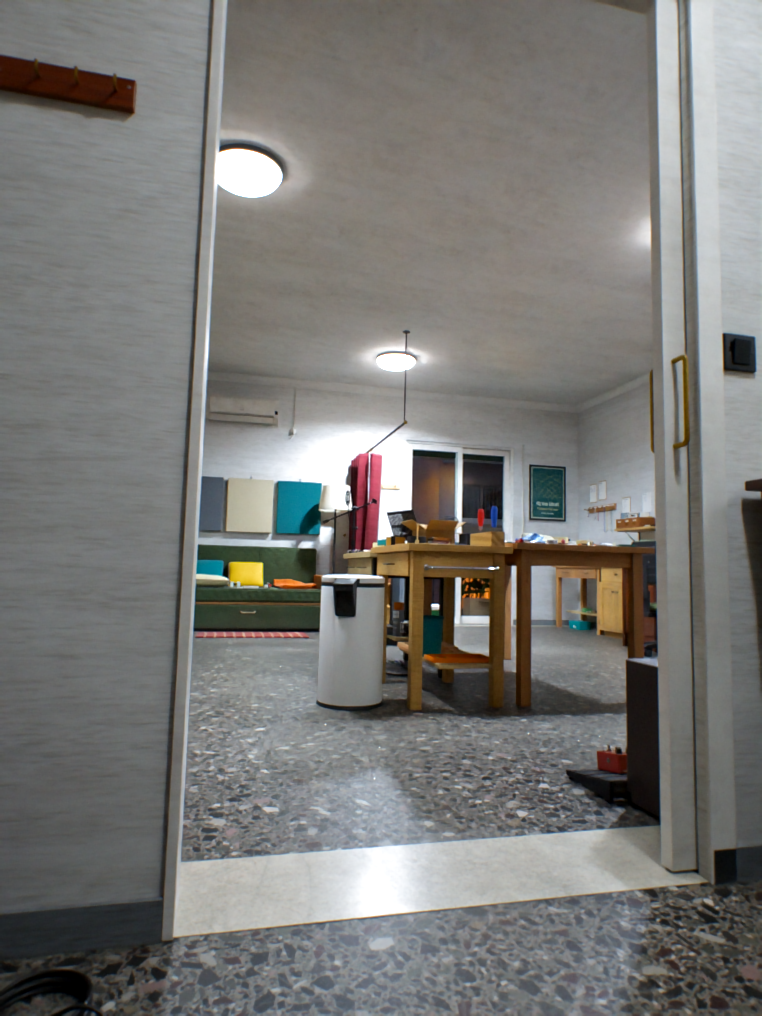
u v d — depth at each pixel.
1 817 1.062
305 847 1.479
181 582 1.156
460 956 1.075
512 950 1.096
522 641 3.137
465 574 3.101
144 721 1.127
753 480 1.425
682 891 1.317
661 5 1.592
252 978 1.004
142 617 1.142
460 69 2.821
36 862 1.068
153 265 1.202
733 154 1.551
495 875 1.362
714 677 1.393
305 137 3.292
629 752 1.804
